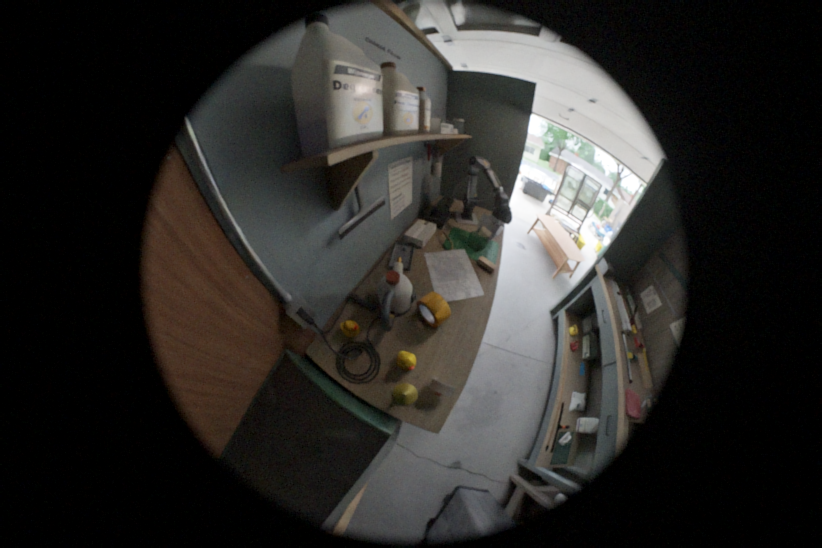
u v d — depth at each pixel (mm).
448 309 536
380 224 718
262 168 181
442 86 531
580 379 704
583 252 2309
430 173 968
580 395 576
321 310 545
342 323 546
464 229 975
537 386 966
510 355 1230
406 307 592
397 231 894
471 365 490
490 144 795
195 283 104
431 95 517
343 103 145
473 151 896
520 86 365
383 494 371
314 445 199
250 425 160
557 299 1592
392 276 530
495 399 972
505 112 561
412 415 378
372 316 613
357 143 221
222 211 129
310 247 415
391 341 553
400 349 534
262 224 242
